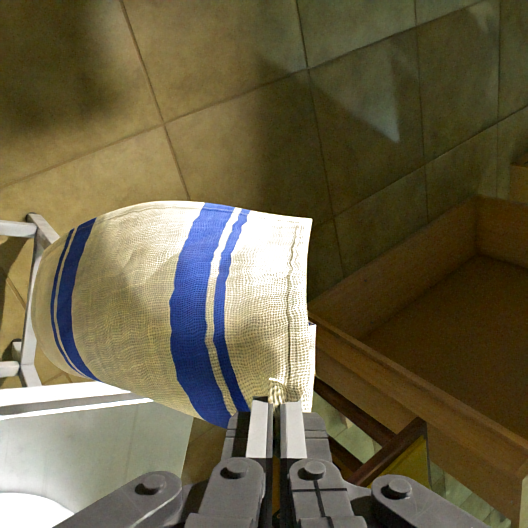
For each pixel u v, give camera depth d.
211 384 0.172
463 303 1.794
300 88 1.286
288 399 0.145
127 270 0.224
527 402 1.364
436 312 1.787
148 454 0.405
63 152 0.992
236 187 1.264
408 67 1.496
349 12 1.302
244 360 0.167
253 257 0.207
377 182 1.577
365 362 1.293
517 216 1.805
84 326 0.229
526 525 1.011
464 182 1.866
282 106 1.270
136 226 0.247
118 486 0.397
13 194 0.963
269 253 0.209
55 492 0.364
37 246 0.895
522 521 0.985
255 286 0.188
